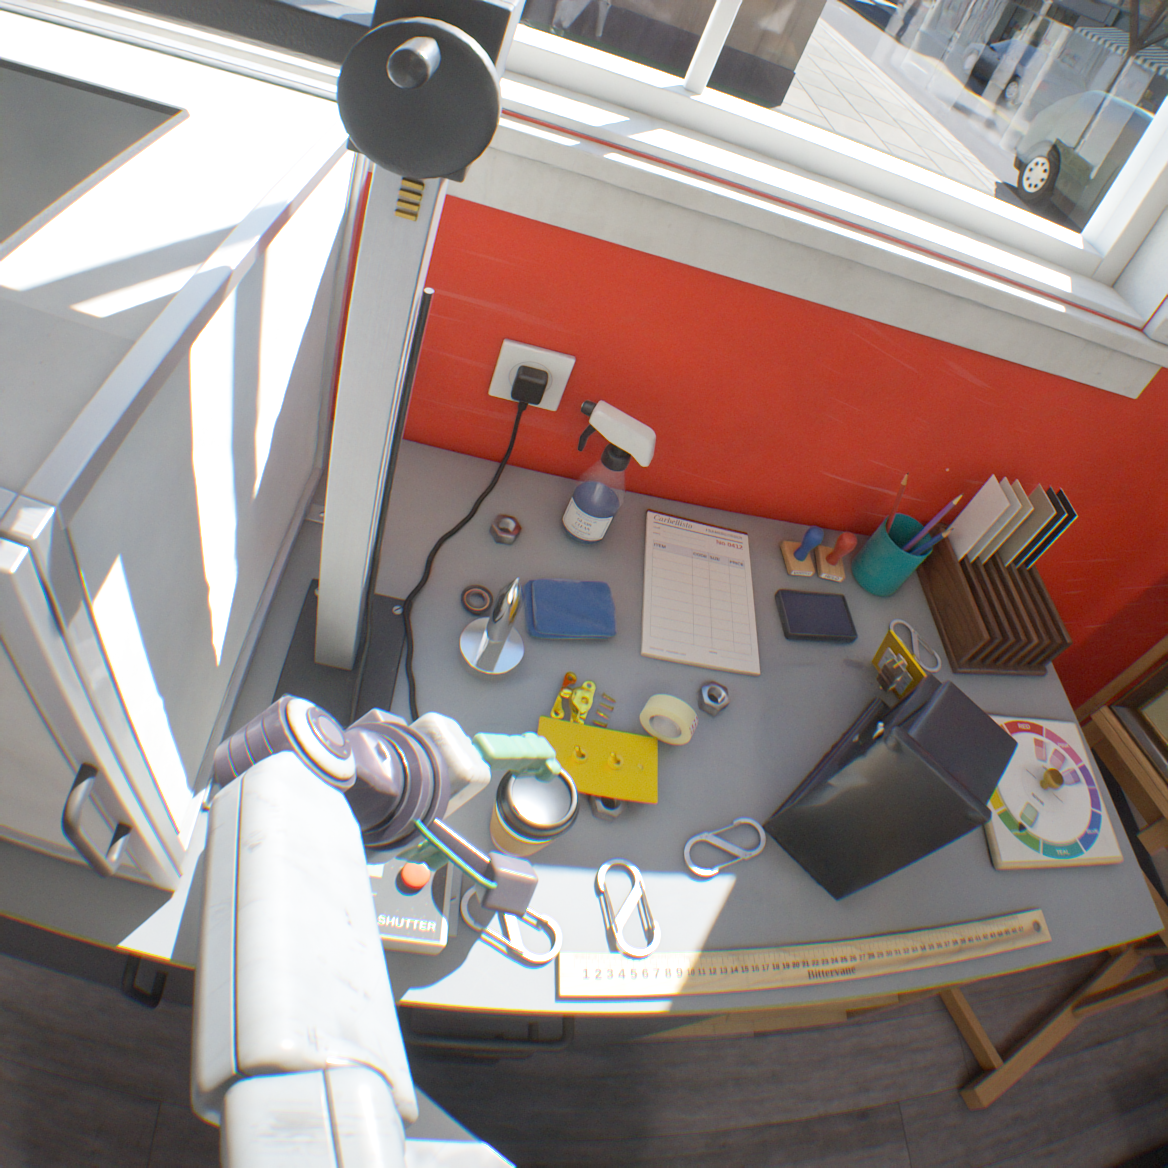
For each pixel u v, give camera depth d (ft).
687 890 1.808
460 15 1.006
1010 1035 3.436
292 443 2.057
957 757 1.753
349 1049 0.424
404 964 1.388
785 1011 2.748
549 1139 2.435
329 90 1.829
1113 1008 3.683
